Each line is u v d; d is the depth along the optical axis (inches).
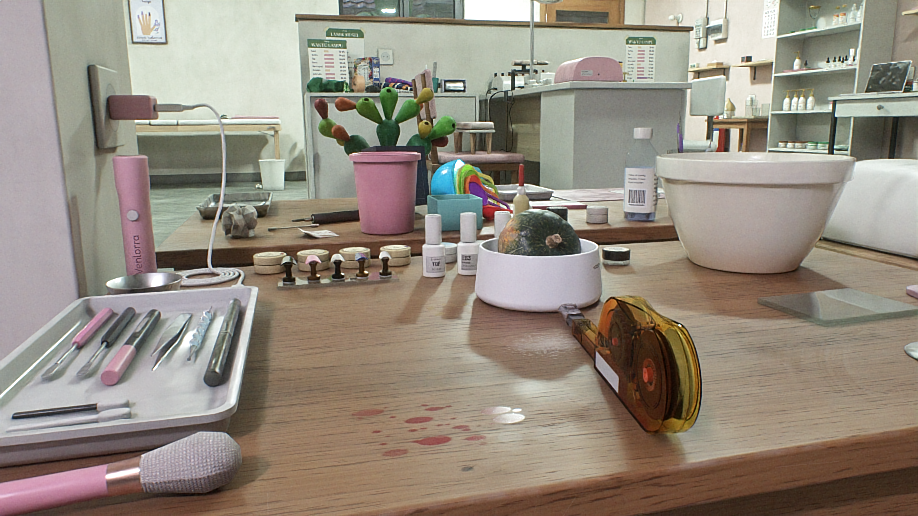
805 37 212.77
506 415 13.47
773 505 13.37
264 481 11.05
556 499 10.89
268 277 25.88
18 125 21.89
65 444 11.59
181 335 18.30
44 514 10.16
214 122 243.05
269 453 11.99
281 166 240.96
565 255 20.43
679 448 12.04
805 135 217.86
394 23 147.00
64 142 22.68
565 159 107.70
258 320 20.18
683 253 29.88
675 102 107.57
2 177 22.05
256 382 15.31
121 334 18.43
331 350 17.44
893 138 184.04
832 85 205.90
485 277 21.42
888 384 14.88
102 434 11.58
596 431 12.74
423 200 43.71
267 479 11.11
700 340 17.98
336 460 11.72
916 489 14.34
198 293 21.03
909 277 24.96
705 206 25.09
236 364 14.50
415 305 21.70
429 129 46.31
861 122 187.27
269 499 10.52
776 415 13.36
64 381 15.06
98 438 11.71
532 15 120.64
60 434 11.40
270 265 26.34
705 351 17.12
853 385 14.84
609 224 38.56
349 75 146.52
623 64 162.70
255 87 273.72
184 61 265.14
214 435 10.78
